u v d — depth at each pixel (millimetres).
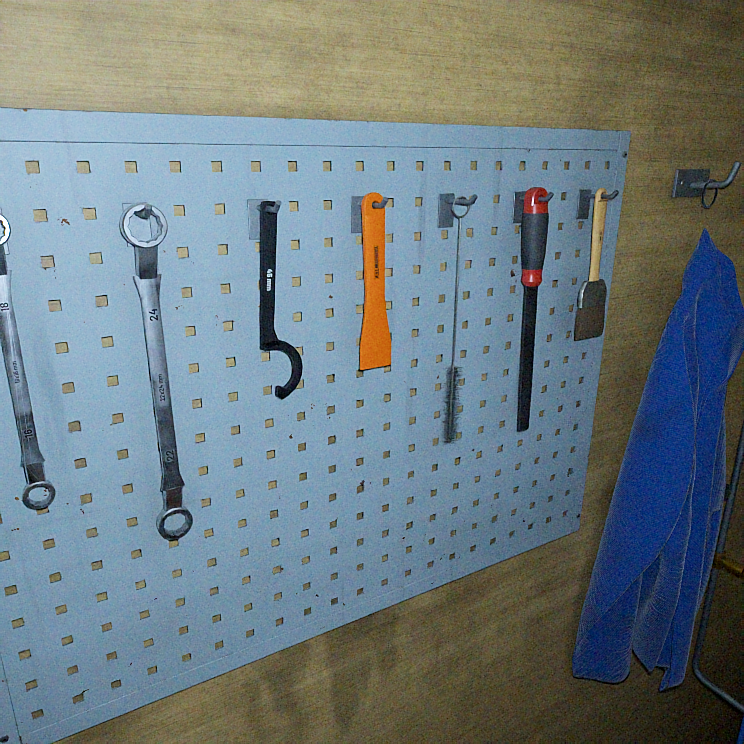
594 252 831
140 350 597
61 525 606
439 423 821
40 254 532
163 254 583
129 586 660
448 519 882
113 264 563
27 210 518
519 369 869
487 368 837
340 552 797
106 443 605
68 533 611
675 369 960
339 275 684
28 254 527
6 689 624
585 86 808
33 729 651
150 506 647
